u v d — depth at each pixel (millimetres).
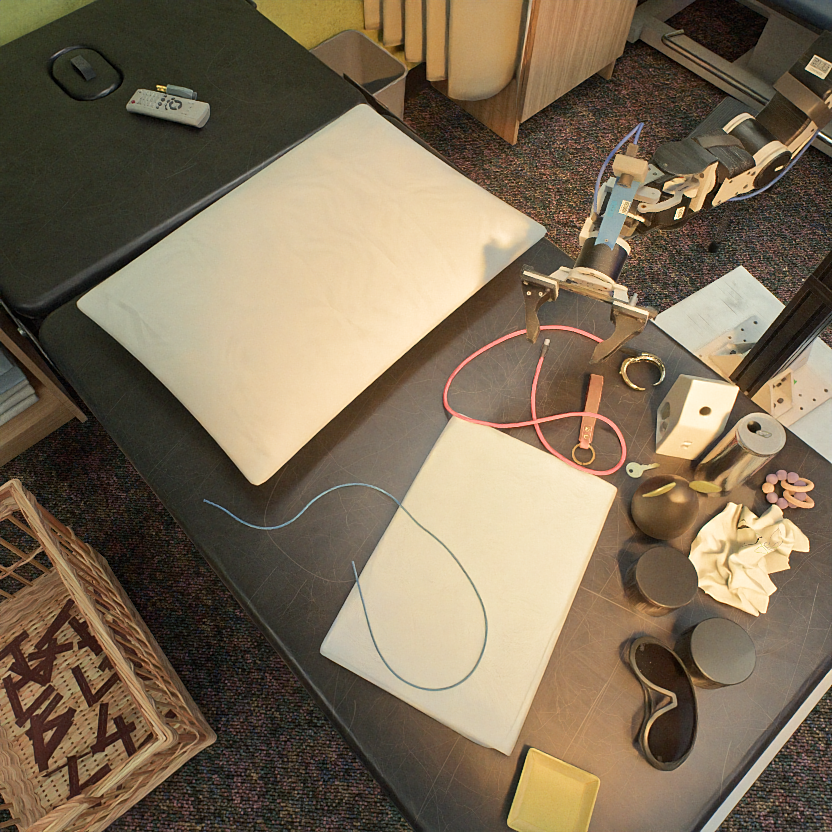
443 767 816
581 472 961
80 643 1602
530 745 825
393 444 1002
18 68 1374
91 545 1719
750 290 1470
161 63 1377
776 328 1201
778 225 2159
